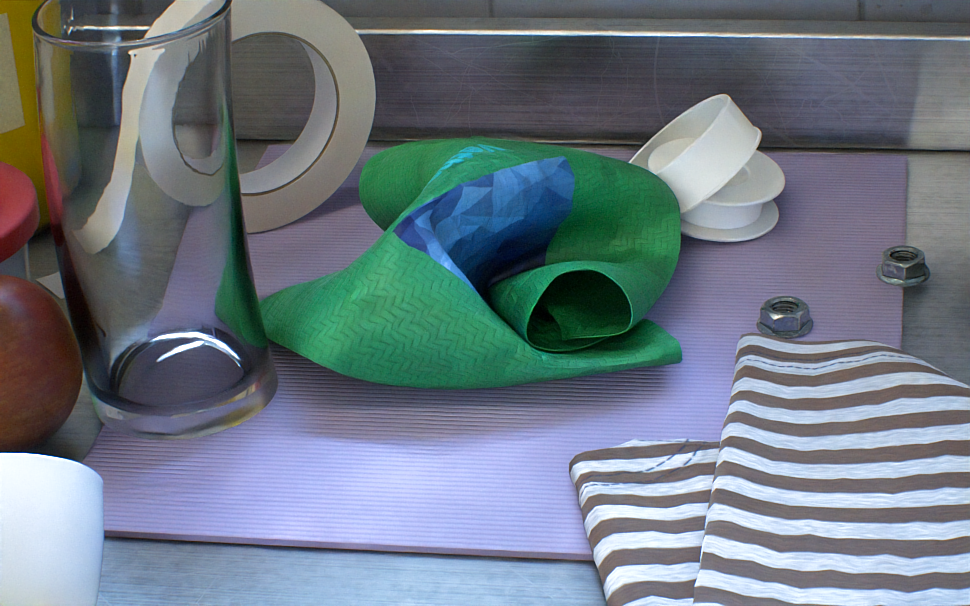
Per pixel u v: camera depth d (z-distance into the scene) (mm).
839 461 711
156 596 694
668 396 770
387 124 964
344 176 903
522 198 798
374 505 724
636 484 716
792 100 927
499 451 747
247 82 966
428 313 755
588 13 959
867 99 921
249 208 888
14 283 749
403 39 945
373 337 759
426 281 758
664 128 893
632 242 835
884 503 689
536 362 756
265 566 704
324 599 687
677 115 939
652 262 817
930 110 919
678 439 742
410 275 757
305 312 776
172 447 762
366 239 885
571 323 786
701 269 846
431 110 958
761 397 745
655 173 850
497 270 824
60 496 641
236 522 721
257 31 860
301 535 712
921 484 693
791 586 661
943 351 789
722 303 823
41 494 637
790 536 679
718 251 858
